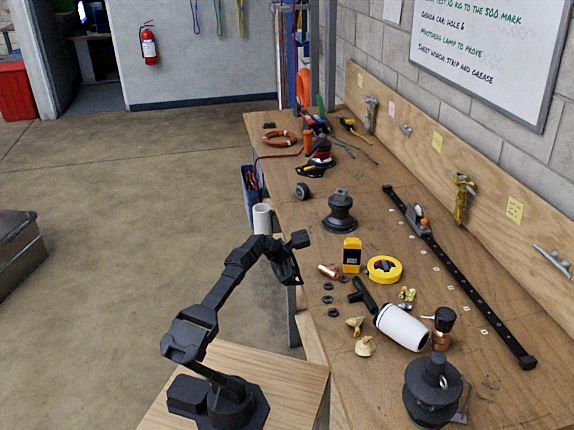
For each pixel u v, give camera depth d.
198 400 1.238
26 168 4.297
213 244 3.200
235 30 5.539
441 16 1.798
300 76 3.912
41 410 2.048
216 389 1.210
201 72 5.675
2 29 6.246
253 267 2.973
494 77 1.520
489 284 1.489
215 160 4.412
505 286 1.479
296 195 2.000
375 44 2.549
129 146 4.733
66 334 2.461
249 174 2.447
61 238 3.270
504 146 1.547
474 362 1.213
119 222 3.455
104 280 2.862
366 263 1.596
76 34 6.458
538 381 1.153
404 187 2.079
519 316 1.359
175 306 2.657
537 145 1.381
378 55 2.526
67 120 5.452
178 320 0.994
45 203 3.713
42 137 4.983
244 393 1.210
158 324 2.531
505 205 1.515
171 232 3.333
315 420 1.252
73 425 1.985
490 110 1.593
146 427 1.221
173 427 1.222
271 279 2.866
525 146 1.436
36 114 5.521
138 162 4.389
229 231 3.341
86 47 6.541
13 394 2.120
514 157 1.497
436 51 1.873
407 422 1.062
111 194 3.838
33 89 5.270
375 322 1.289
